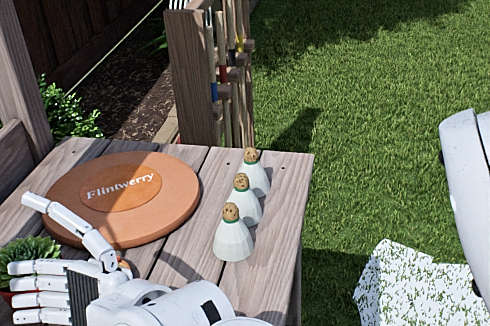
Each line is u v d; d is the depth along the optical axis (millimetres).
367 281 1885
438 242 2037
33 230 955
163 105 3018
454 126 239
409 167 2411
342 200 2259
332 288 1871
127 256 889
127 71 3408
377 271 1922
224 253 866
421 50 3448
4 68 1040
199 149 1143
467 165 219
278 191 1011
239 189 914
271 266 855
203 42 1424
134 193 975
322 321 1762
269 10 4218
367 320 1756
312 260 1977
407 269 1927
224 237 858
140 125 2847
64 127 1906
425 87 3007
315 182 2336
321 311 1795
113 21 3726
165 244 910
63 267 651
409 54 3393
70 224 613
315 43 3610
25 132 1114
